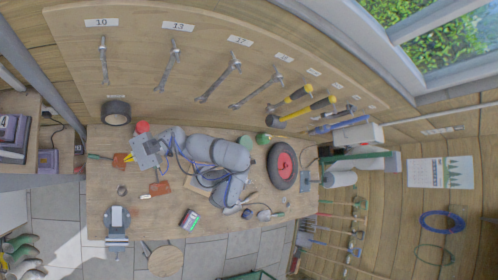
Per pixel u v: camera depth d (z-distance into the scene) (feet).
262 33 0.665
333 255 3.849
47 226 5.925
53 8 0.656
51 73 1.402
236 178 1.501
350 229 3.298
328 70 0.693
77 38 0.916
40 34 0.889
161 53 1.076
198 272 5.874
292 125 2.182
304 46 0.652
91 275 5.863
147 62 1.201
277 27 0.613
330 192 4.582
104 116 1.957
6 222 4.465
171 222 3.024
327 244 4.126
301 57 0.714
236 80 1.287
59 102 1.834
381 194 2.212
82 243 5.910
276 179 2.817
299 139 3.101
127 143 3.072
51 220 5.935
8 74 1.227
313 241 4.897
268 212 3.020
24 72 1.138
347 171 2.874
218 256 5.899
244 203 3.040
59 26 0.789
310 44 0.609
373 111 0.862
